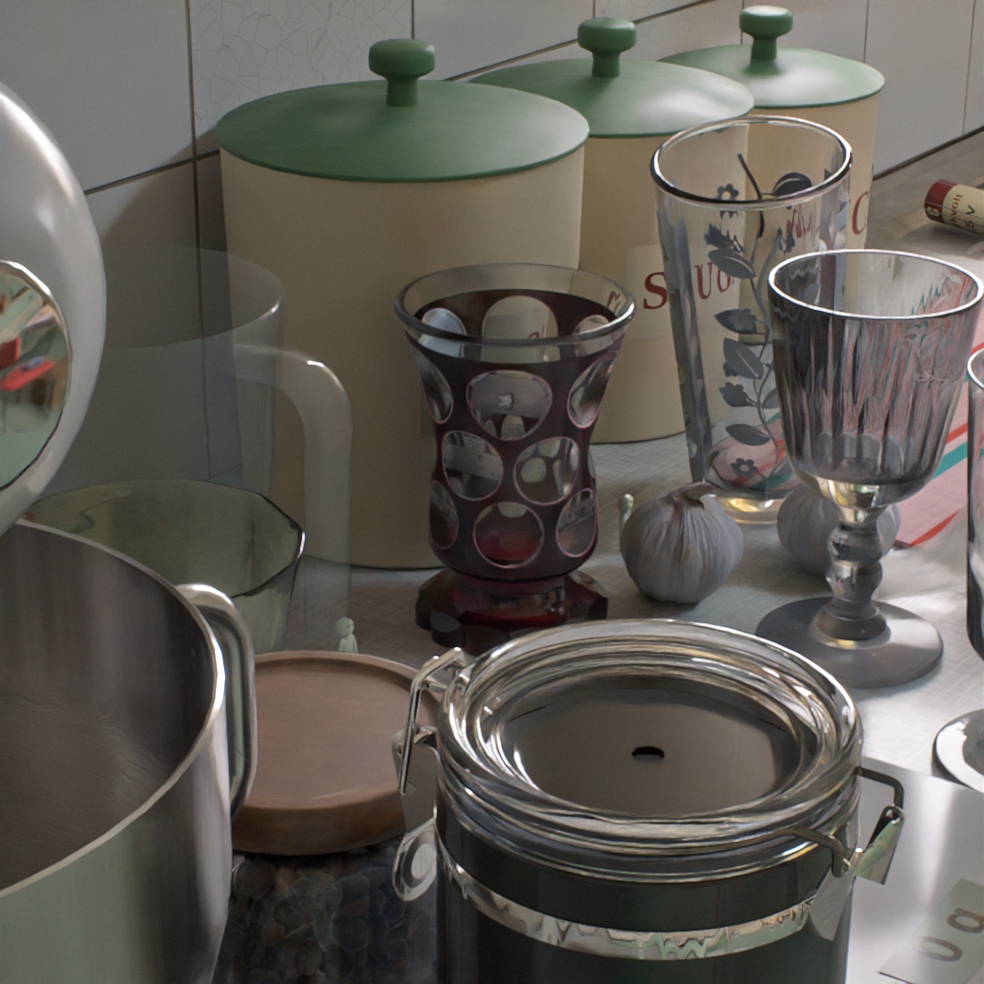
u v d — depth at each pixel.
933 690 0.898
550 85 1.096
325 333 0.951
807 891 0.523
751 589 0.976
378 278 0.935
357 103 0.983
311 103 0.985
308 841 0.617
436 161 0.926
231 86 1.025
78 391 0.425
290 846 0.617
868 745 0.860
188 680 0.543
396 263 0.932
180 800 0.468
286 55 1.049
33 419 0.401
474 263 0.939
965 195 1.434
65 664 0.585
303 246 0.940
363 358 0.951
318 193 0.927
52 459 0.428
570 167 0.962
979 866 0.754
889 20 1.498
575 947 0.517
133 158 0.988
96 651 0.576
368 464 0.971
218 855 0.496
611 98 1.077
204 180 1.026
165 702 0.559
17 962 0.434
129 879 0.454
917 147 1.575
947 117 1.600
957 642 0.935
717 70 1.210
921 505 1.048
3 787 0.602
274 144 0.946
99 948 0.451
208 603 0.575
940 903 0.734
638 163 1.060
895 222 1.452
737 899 0.512
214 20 1.006
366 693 0.674
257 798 0.617
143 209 1.000
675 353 1.012
